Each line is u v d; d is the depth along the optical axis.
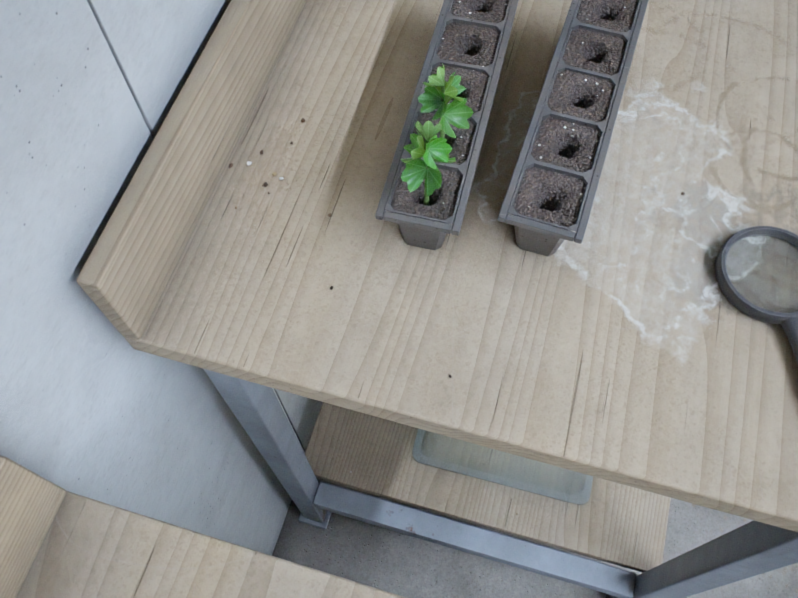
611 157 0.651
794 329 0.558
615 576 1.131
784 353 0.564
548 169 0.576
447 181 0.574
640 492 1.168
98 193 0.526
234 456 0.977
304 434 1.342
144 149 0.572
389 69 0.703
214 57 0.593
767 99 0.678
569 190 0.568
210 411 0.850
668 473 0.524
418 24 0.729
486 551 1.151
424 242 0.602
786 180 0.637
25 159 0.443
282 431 0.906
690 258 0.603
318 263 0.608
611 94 0.609
